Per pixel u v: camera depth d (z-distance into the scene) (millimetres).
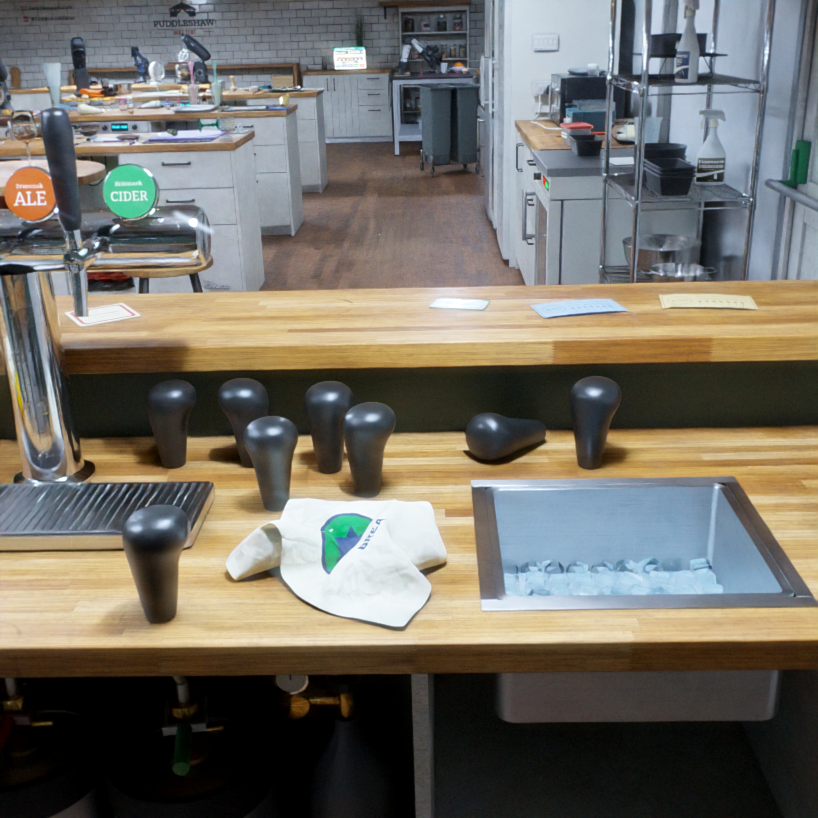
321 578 1087
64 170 1078
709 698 1075
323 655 980
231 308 1550
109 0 13115
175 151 5286
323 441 1316
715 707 1080
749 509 1210
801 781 1232
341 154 12033
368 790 1467
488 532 1174
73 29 13258
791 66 3315
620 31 6303
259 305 1562
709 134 3588
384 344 1363
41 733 1448
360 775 1468
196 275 3406
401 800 1737
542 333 1382
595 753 1423
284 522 1088
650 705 1080
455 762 1414
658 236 4008
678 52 3269
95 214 1204
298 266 6510
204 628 1006
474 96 9885
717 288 1583
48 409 1287
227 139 5315
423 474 1334
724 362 1426
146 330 1450
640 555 1314
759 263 3690
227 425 1479
